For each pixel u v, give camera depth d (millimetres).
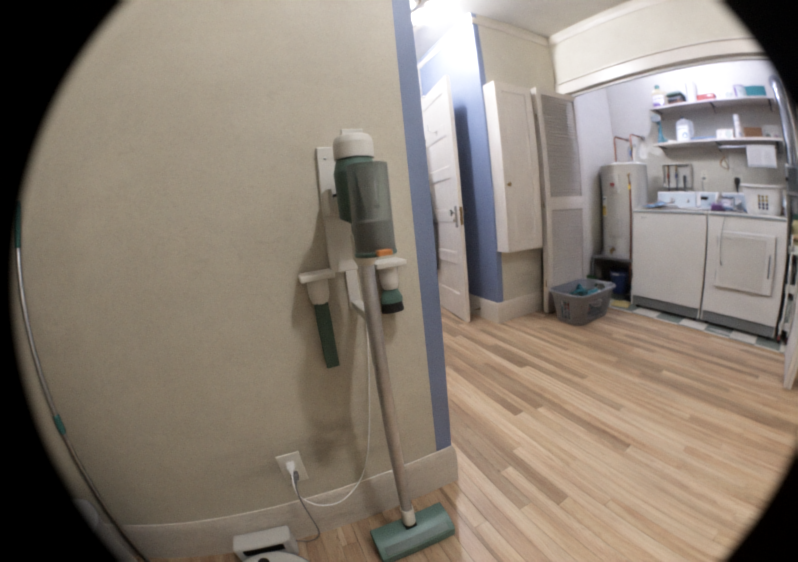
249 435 711
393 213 801
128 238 519
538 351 2020
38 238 379
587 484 915
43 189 366
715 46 1117
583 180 2602
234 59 553
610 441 1097
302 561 650
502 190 2290
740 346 1477
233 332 666
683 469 820
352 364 816
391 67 727
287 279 708
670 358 1602
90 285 481
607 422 1218
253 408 709
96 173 450
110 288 510
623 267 3317
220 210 613
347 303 785
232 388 679
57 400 429
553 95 2327
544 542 728
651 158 2695
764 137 1374
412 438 946
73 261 450
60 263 429
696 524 571
